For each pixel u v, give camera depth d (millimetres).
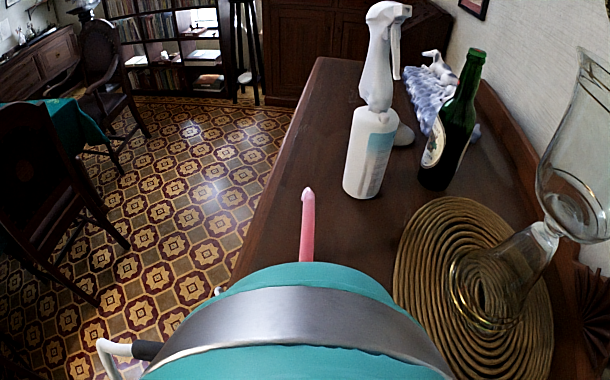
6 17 1566
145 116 2270
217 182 1708
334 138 526
